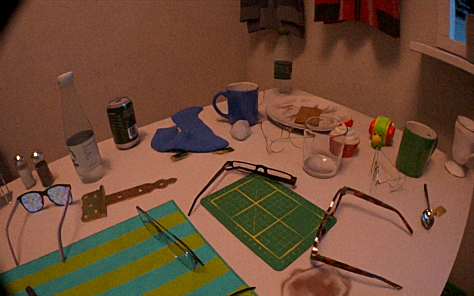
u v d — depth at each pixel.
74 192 0.418
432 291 0.226
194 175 0.469
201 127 0.617
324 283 0.273
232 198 0.410
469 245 0.589
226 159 0.514
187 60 1.104
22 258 0.259
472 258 0.575
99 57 0.836
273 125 0.643
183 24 1.003
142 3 0.837
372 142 0.530
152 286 0.269
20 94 0.650
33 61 0.638
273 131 0.615
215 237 0.345
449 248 0.279
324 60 0.926
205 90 1.241
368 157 0.512
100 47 0.819
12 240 0.284
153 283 0.273
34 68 0.654
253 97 0.598
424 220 0.338
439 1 0.443
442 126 0.620
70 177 0.460
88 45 0.780
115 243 0.324
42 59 0.664
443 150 0.640
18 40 0.543
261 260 0.311
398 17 0.542
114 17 0.793
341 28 0.800
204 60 1.160
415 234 0.320
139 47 0.931
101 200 0.388
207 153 0.534
